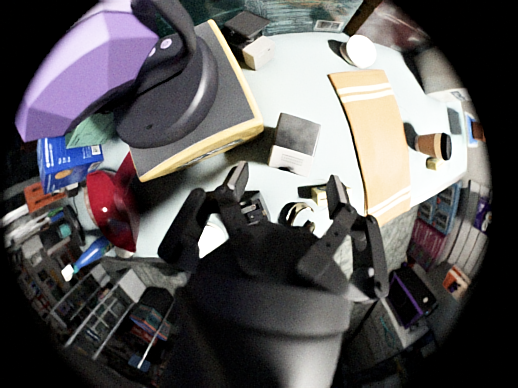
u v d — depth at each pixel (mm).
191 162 201
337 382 1765
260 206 235
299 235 77
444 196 370
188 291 54
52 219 429
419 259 623
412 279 642
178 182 292
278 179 265
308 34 150
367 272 55
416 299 454
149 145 108
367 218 78
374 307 1059
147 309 1057
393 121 179
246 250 65
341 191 99
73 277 2076
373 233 70
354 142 220
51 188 160
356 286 57
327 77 185
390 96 160
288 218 278
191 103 90
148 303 1122
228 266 68
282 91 211
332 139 227
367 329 1048
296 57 180
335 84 183
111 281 1800
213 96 103
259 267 59
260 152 254
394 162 209
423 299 393
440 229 413
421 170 195
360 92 178
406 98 147
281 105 221
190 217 89
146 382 1753
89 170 285
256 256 62
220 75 101
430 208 536
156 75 74
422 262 574
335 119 213
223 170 273
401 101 156
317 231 289
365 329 1100
